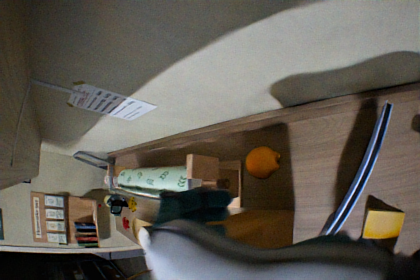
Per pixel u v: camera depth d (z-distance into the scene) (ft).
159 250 0.222
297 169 1.484
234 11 0.559
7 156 0.556
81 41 0.613
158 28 0.638
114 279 8.238
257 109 1.501
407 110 0.846
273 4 0.501
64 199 4.410
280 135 1.641
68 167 4.752
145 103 1.368
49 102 1.158
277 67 0.907
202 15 0.583
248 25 0.628
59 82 0.904
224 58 0.863
